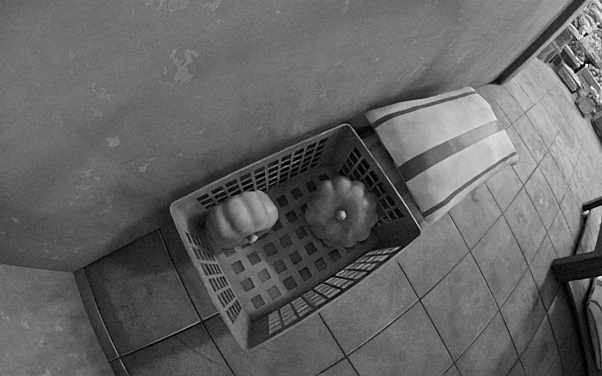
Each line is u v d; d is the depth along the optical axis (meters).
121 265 0.591
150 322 0.555
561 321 0.758
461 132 0.630
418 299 0.706
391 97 0.703
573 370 0.661
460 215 0.847
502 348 0.678
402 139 0.619
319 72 0.421
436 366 0.631
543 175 1.065
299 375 0.575
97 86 0.204
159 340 0.542
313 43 0.343
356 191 0.618
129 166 0.356
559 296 0.806
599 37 1.424
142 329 0.542
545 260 0.861
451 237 0.807
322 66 0.408
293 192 0.765
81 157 0.268
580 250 0.865
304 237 0.718
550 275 0.837
